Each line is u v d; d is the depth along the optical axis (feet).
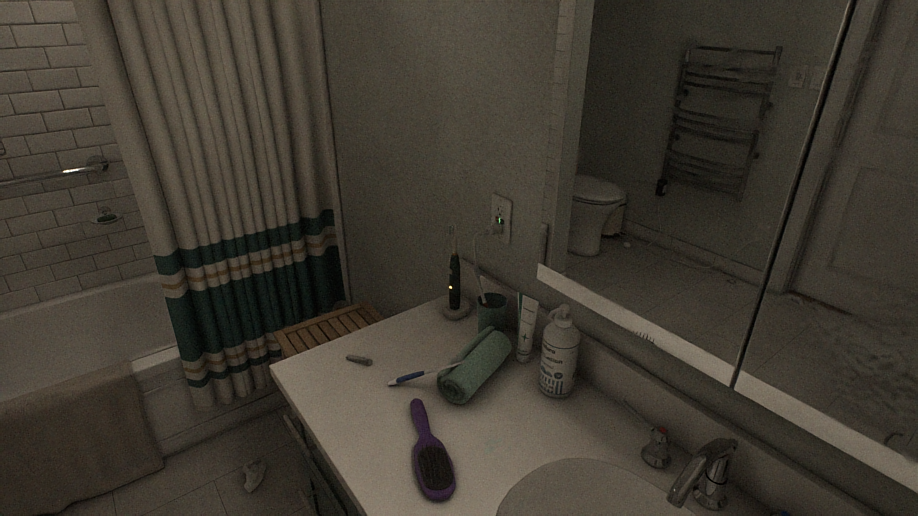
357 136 5.668
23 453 5.415
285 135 5.658
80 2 4.260
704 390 2.963
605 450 3.107
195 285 5.694
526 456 3.066
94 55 4.444
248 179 5.606
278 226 6.036
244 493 6.043
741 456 2.807
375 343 4.042
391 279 5.974
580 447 3.127
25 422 5.302
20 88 6.236
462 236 4.539
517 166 3.717
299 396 3.516
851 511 2.414
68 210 6.978
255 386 6.678
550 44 3.174
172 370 6.156
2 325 6.783
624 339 3.347
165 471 6.317
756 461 2.742
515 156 3.705
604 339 3.491
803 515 2.612
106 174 7.095
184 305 5.667
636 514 3.019
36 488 5.600
